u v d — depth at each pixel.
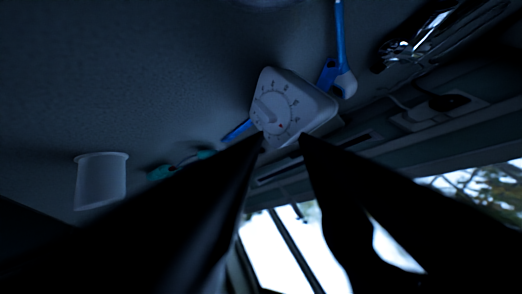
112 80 0.058
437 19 0.096
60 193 0.134
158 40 0.052
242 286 0.860
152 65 0.059
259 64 0.084
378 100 0.375
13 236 0.627
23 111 0.056
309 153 0.061
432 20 0.097
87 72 0.052
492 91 0.271
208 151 0.171
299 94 0.066
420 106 0.316
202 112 0.106
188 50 0.060
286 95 0.075
